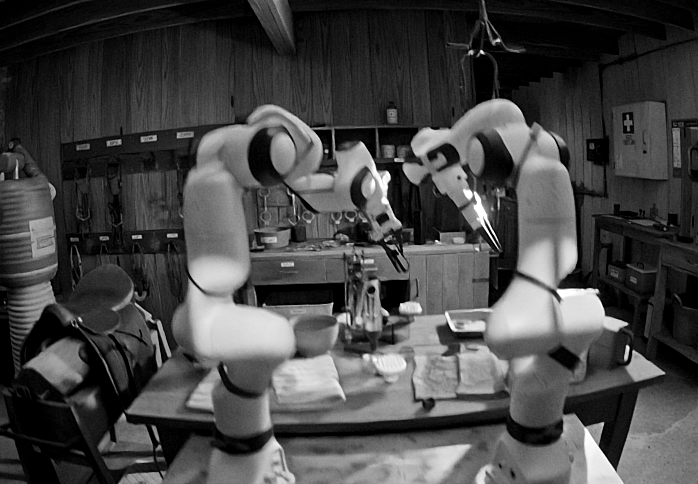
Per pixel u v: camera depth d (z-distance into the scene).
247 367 0.780
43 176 2.510
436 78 3.218
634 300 3.713
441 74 3.214
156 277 3.395
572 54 4.015
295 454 0.981
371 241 3.066
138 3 2.399
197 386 1.236
